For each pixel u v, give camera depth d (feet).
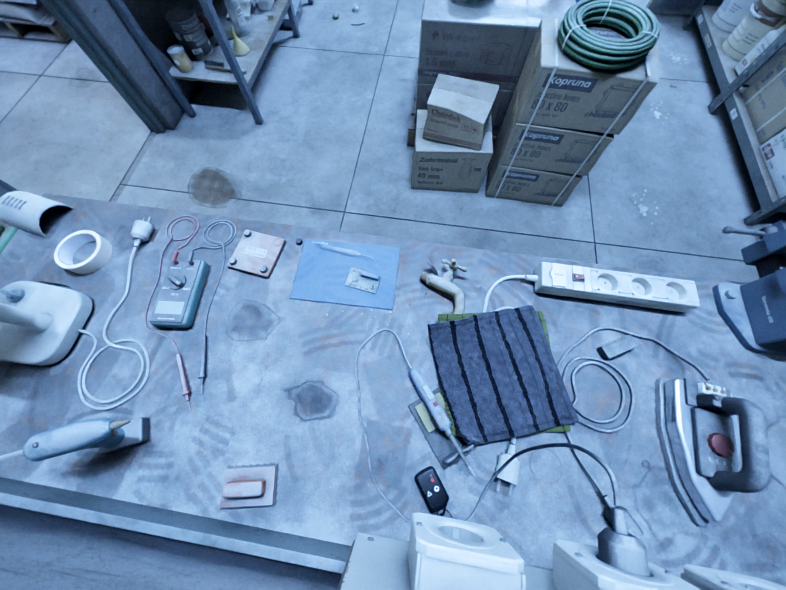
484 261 2.217
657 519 1.635
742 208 5.726
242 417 1.849
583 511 1.652
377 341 2.010
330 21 8.057
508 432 1.731
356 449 1.776
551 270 2.021
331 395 1.887
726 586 0.834
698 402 1.688
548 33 3.923
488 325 1.973
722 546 1.589
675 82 7.015
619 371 1.900
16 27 7.721
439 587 0.745
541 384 1.821
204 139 6.556
